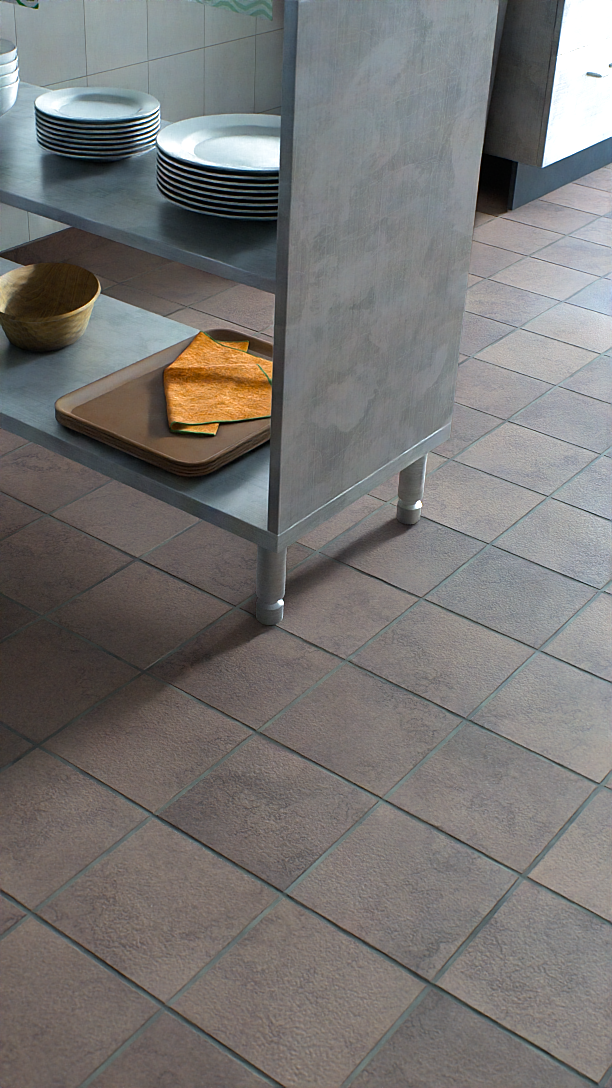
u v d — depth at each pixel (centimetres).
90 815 165.1
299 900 155.1
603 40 354.8
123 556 213.3
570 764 176.6
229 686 187.2
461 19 177.8
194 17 325.3
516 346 287.4
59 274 246.3
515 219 355.5
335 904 154.8
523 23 338.1
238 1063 136.5
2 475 232.8
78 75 302.2
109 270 313.5
